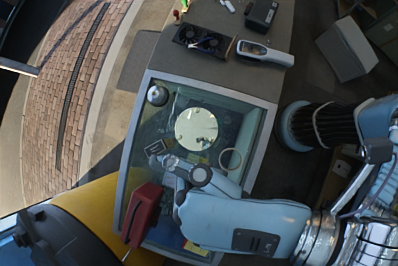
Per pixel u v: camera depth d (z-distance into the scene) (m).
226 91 0.557
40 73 1.651
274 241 0.101
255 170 0.557
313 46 1.380
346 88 1.364
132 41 1.516
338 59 1.212
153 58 0.572
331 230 0.082
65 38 1.598
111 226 0.645
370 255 0.053
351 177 1.191
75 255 0.372
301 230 0.098
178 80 0.567
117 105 1.545
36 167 1.699
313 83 1.398
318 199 1.235
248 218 0.111
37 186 1.715
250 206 0.117
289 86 1.419
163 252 0.593
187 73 0.565
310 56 1.389
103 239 0.558
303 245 0.089
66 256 0.350
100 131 1.568
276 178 1.452
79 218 0.563
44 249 0.351
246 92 0.552
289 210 0.108
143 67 1.508
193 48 0.528
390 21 0.673
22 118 1.716
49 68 1.630
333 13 1.327
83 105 1.582
